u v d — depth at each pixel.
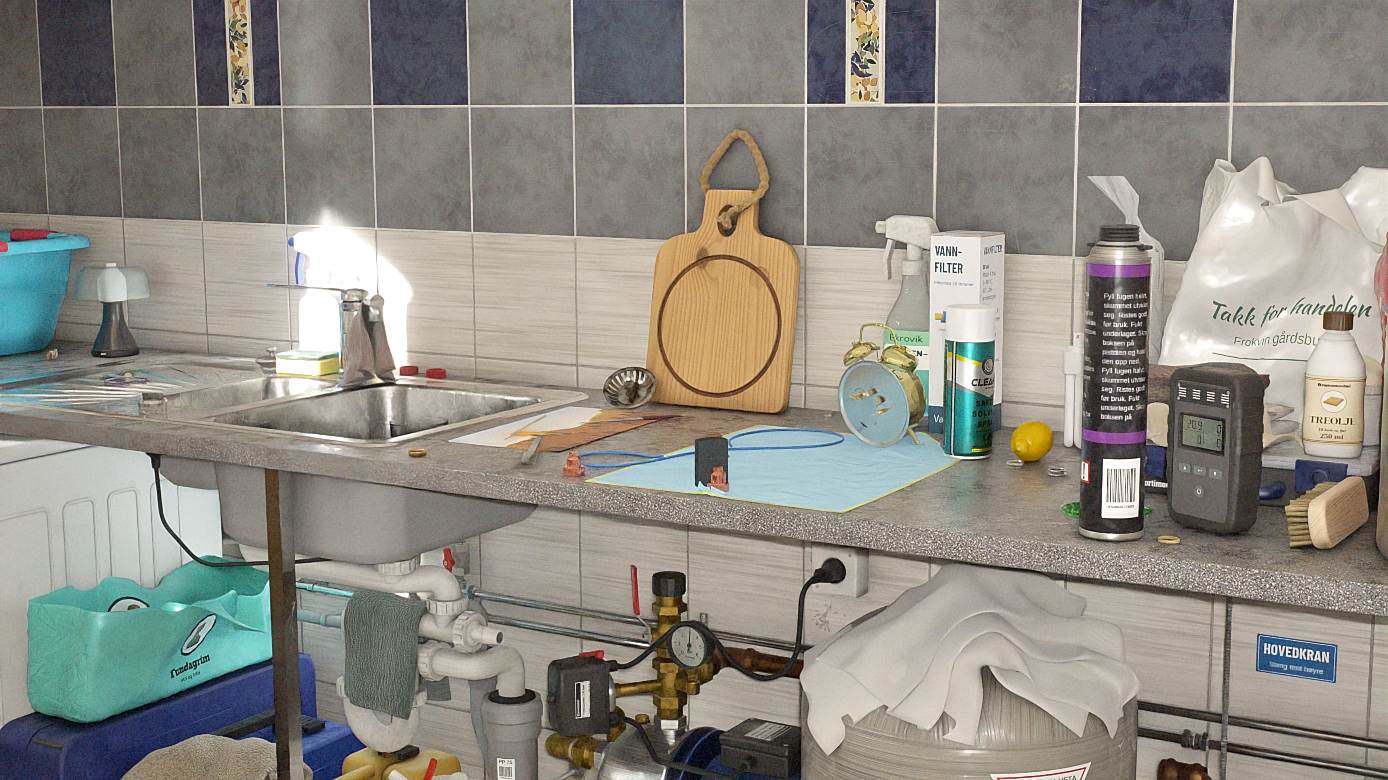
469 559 3.029
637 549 2.883
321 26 3.075
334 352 3.046
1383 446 1.789
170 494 3.130
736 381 2.662
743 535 2.779
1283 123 2.292
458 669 2.749
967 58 2.495
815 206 2.643
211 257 3.276
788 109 2.645
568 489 2.175
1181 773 2.410
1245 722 2.379
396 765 2.928
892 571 2.657
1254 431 1.874
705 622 2.831
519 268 2.929
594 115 2.818
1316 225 2.126
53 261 3.305
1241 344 2.236
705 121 2.718
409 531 2.514
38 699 2.829
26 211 3.512
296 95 3.123
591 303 2.866
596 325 2.867
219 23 3.192
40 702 2.829
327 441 2.440
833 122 2.611
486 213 2.949
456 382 2.934
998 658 2.043
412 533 2.520
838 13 2.585
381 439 2.450
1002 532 1.920
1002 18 2.462
